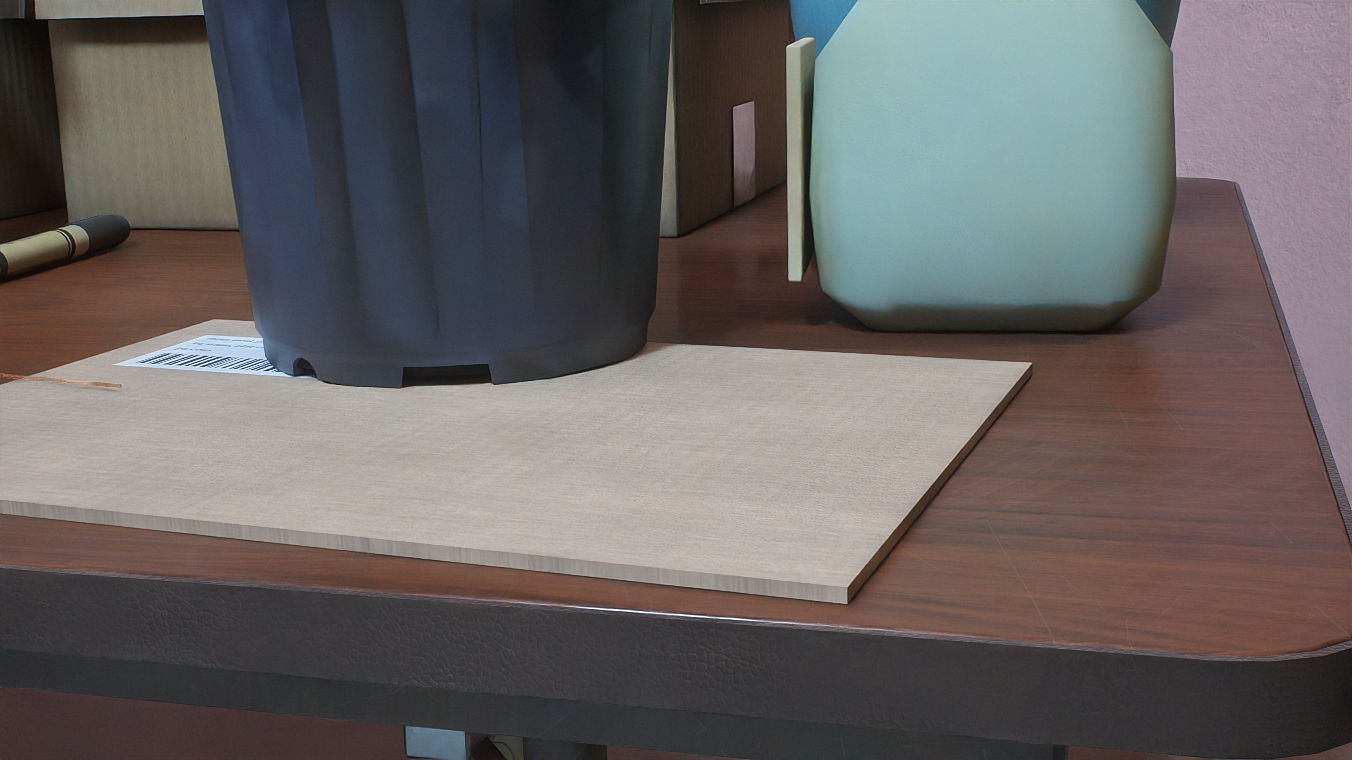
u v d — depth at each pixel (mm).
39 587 371
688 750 422
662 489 403
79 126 905
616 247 525
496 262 501
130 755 1359
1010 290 571
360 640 352
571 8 491
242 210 530
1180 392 499
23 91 975
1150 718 311
